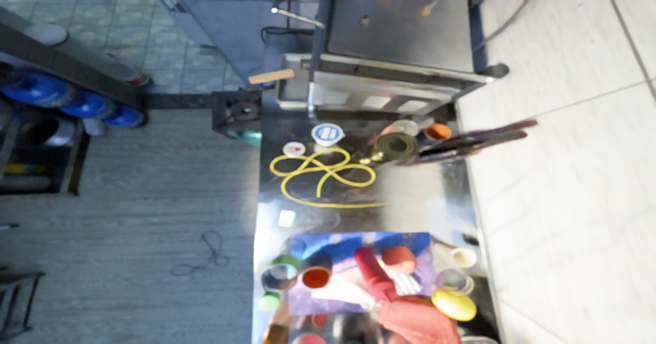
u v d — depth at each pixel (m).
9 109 1.043
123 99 1.328
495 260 0.443
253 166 1.405
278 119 0.581
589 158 0.284
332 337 0.463
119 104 1.370
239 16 0.664
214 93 0.953
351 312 0.476
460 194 0.532
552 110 0.328
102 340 1.147
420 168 0.562
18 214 1.284
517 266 0.393
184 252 1.265
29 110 1.257
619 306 0.259
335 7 0.343
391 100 0.478
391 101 0.483
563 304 0.319
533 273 0.364
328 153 0.563
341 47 0.328
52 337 1.143
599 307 0.277
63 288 1.199
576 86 0.296
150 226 1.294
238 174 1.388
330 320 0.470
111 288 1.207
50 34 1.162
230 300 1.213
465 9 0.397
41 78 0.909
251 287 1.233
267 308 0.260
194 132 1.447
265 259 0.496
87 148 1.395
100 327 1.161
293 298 0.478
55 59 0.990
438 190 0.549
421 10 0.370
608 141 0.264
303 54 0.607
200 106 1.493
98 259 1.241
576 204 0.299
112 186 1.343
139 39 1.609
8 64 0.835
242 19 0.676
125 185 1.347
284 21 0.687
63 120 1.275
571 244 0.307
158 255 1.257
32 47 0.912
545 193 0.341
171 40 1.616
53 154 1.280
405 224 0.526
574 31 0.296
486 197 0.463
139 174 1.366
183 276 1.235
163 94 1.504
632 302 0.248
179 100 1.498
